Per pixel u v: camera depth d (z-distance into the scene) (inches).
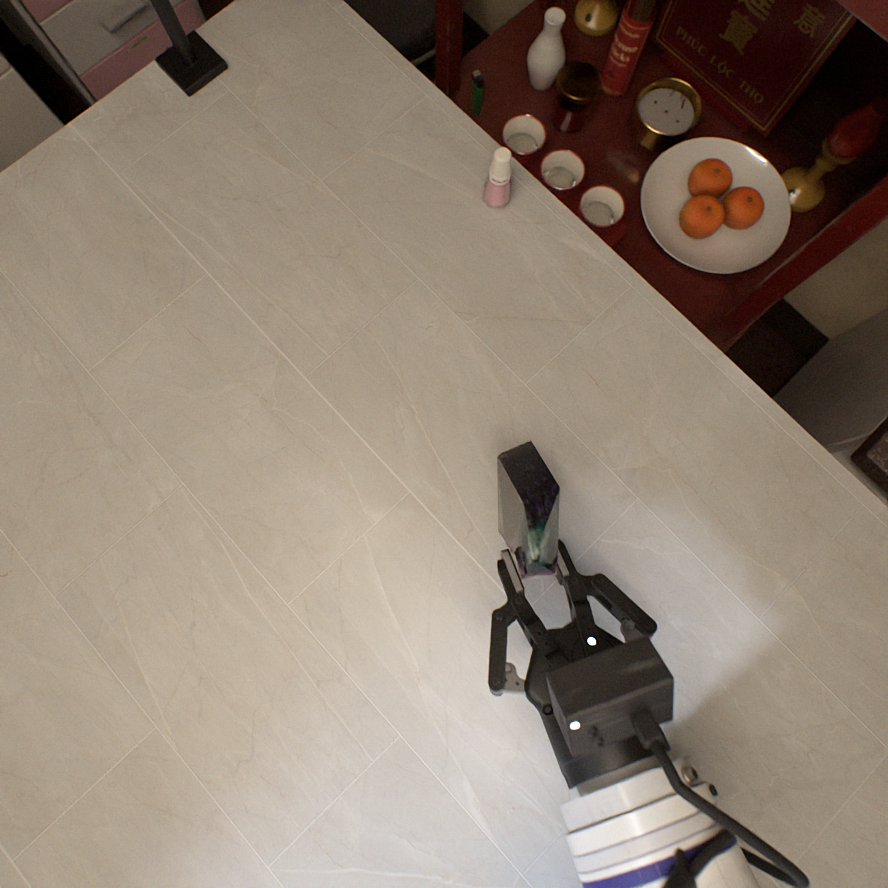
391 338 26.04
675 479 24.95
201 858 22.11
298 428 25.25
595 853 14.33
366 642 23.62
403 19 45.74
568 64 38.09
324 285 26.49
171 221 27.04
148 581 24.00
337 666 23.44
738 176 37.72
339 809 22.46
